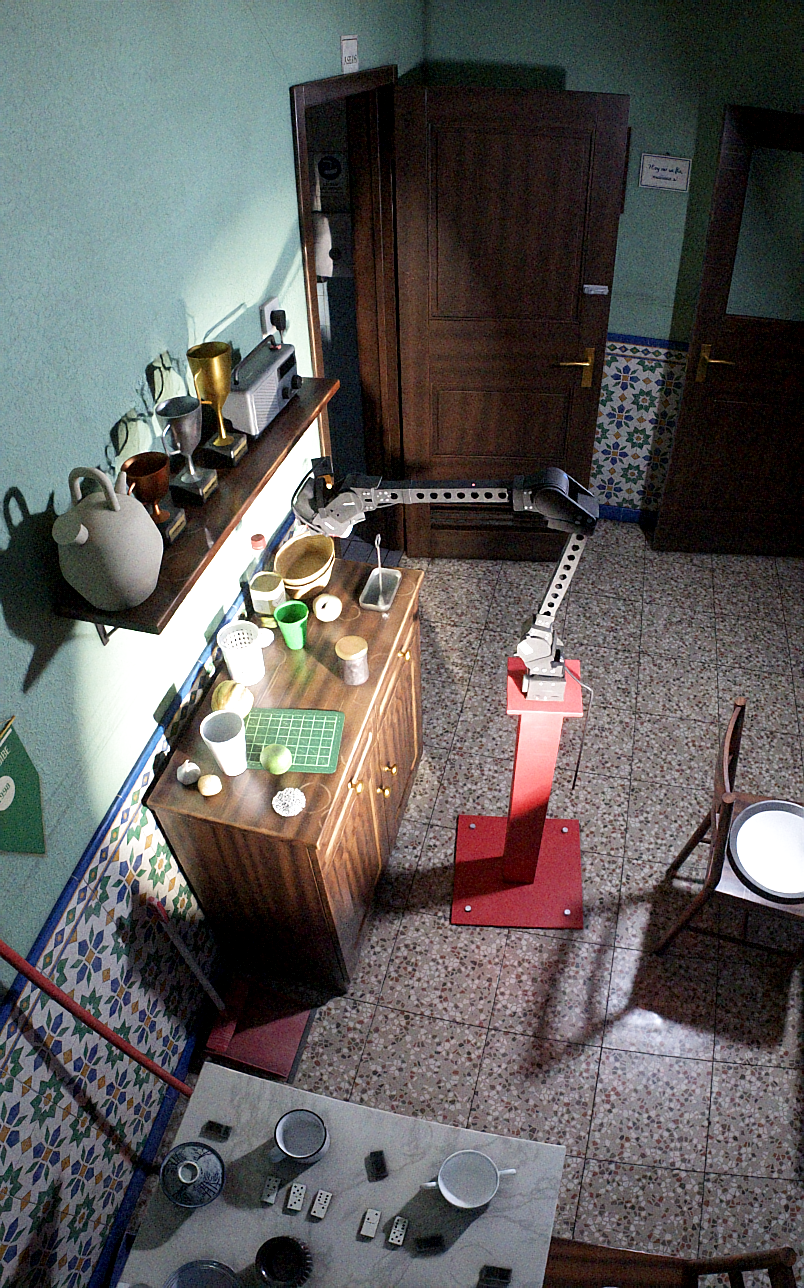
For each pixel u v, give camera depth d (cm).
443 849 253.2
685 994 213.5
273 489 209.0
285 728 175.7
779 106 250.4
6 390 102.7
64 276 109.6
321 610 198.5
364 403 324.3
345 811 177.8
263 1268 98.6
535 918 233.0
